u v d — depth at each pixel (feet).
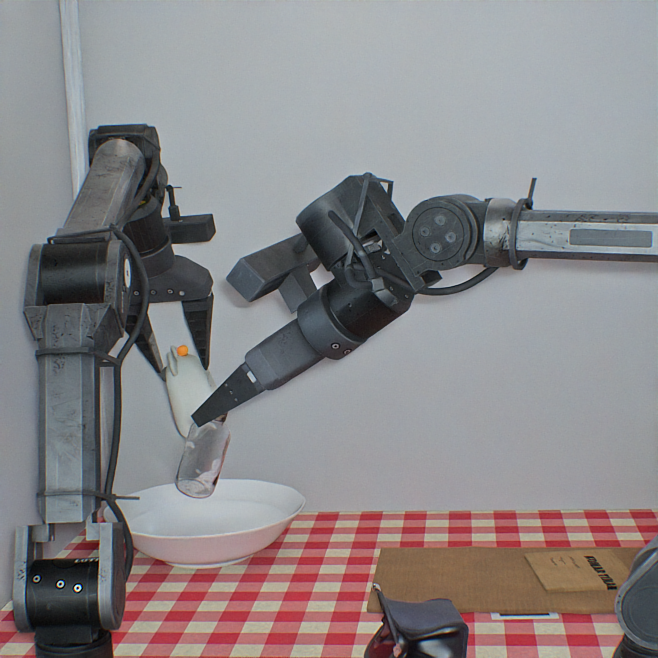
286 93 5.311
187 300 4.601
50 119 5.154
